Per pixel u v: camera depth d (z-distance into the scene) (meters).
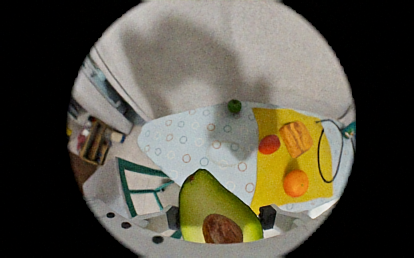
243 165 0.236
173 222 0.055
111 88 1.320
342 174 0.142
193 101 0.454
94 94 0.655
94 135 1.075
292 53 0.172
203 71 0.305
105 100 0.848
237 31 0.171
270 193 0.190
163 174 0.539
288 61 0.198
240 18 0.138
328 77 0.164
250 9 0.110
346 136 0.188
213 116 0.317
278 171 0.214
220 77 0.317
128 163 0.298
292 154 0.220
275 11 0.093
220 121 0.305
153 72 0.319
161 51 0.241
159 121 0.330
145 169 0.392
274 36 0.153
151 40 0.201
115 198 0.170
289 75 0.236
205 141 0.278
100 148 1.199
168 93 0.425
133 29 0.151
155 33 0.181
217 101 0.429
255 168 0.228
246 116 0.306
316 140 0.233
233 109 0.286
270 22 0.124
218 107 0.333
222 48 0.223
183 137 0.290
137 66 0.288
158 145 0.284
